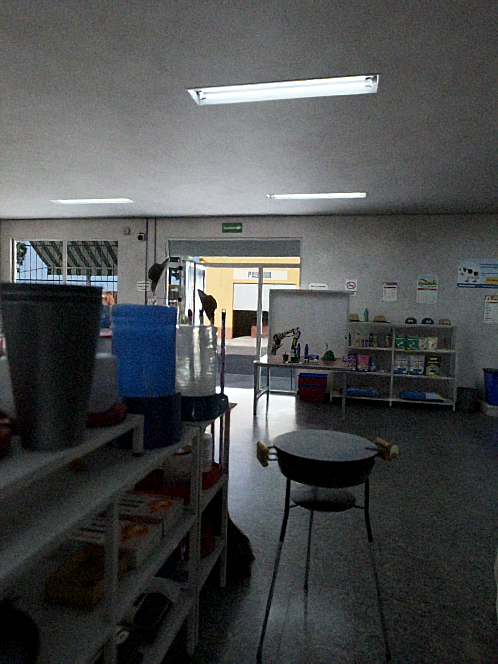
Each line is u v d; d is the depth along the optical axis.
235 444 4.733
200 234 7.783
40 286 1.004
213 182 5.581
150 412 1.509
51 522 0.994
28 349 1.024
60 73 3.027
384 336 7.192
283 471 1.908
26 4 2.331
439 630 2.054
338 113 3.510
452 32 2.454
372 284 7.194
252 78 3.014
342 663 1.845
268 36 2.542
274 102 3.356
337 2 2.243
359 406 6.798
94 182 5.754
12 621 1.119
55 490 1.163
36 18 2.445
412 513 3.240
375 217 7.134
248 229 7.593
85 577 1.372
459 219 6.866
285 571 2.477
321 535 2.884
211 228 7.734
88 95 3.336
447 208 6.577
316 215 7.334
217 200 6.526
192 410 1.892
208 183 5.634
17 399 1.065
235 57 2.766
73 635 1.136
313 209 6.919
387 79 2.972
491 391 6.461
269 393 7.606
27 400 1.049
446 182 5.271
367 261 7.194
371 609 2.184
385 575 2.469
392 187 5.555
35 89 3.268
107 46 2.691
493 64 2.755
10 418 1.241
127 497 1.793
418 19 2.354
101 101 3.429
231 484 3.665
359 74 2.920
